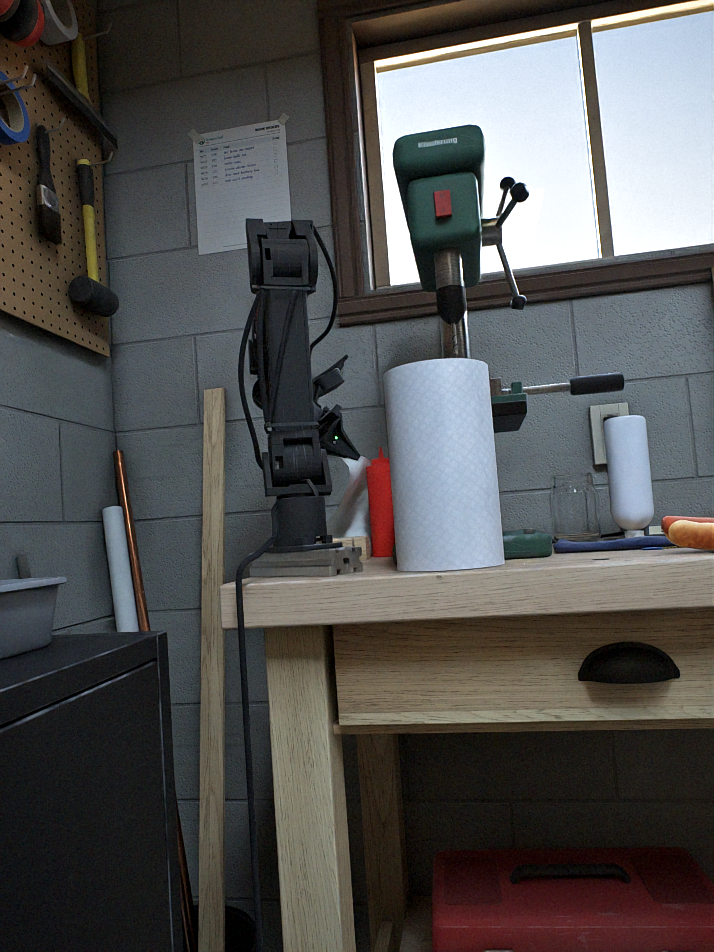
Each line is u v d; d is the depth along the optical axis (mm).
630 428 1038
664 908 871
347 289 1395
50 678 504
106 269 1508
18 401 1175
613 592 667
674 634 707
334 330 1411
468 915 887
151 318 1488
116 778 580
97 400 1428
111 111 1536
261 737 1388
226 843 1388
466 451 722
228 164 1476
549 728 737
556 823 1276
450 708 743
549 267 1339
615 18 1436
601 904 890
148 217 1503
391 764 1232
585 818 1267
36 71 1265
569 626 726
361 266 1398
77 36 1378
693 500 1266
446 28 1481
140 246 1503
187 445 1455
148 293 1492
